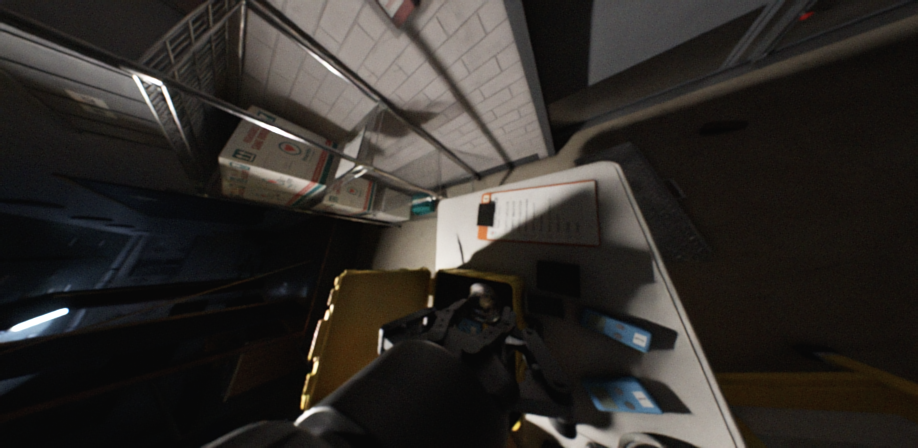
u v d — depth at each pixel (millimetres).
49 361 1094
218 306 8690
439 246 666
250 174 769
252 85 723
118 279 6959
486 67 647
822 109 641
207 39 464
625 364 306
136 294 3112
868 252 524
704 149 789
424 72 667
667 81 871
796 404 431
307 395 319
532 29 674
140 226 4742
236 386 2004
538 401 82
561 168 1152
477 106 819
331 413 54
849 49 644
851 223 551
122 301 2966
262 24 529
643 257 331
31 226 3683
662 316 297
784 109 691
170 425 1293
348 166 738
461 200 667
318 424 56
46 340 1208
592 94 944
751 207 670
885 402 379
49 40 300
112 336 1422
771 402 450
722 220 702
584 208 410
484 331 126
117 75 360
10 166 1427
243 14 488
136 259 7327
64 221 4027
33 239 3740
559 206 445
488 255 529
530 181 518
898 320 477
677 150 842
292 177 794
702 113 828
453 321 168
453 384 67
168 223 4217
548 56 765
